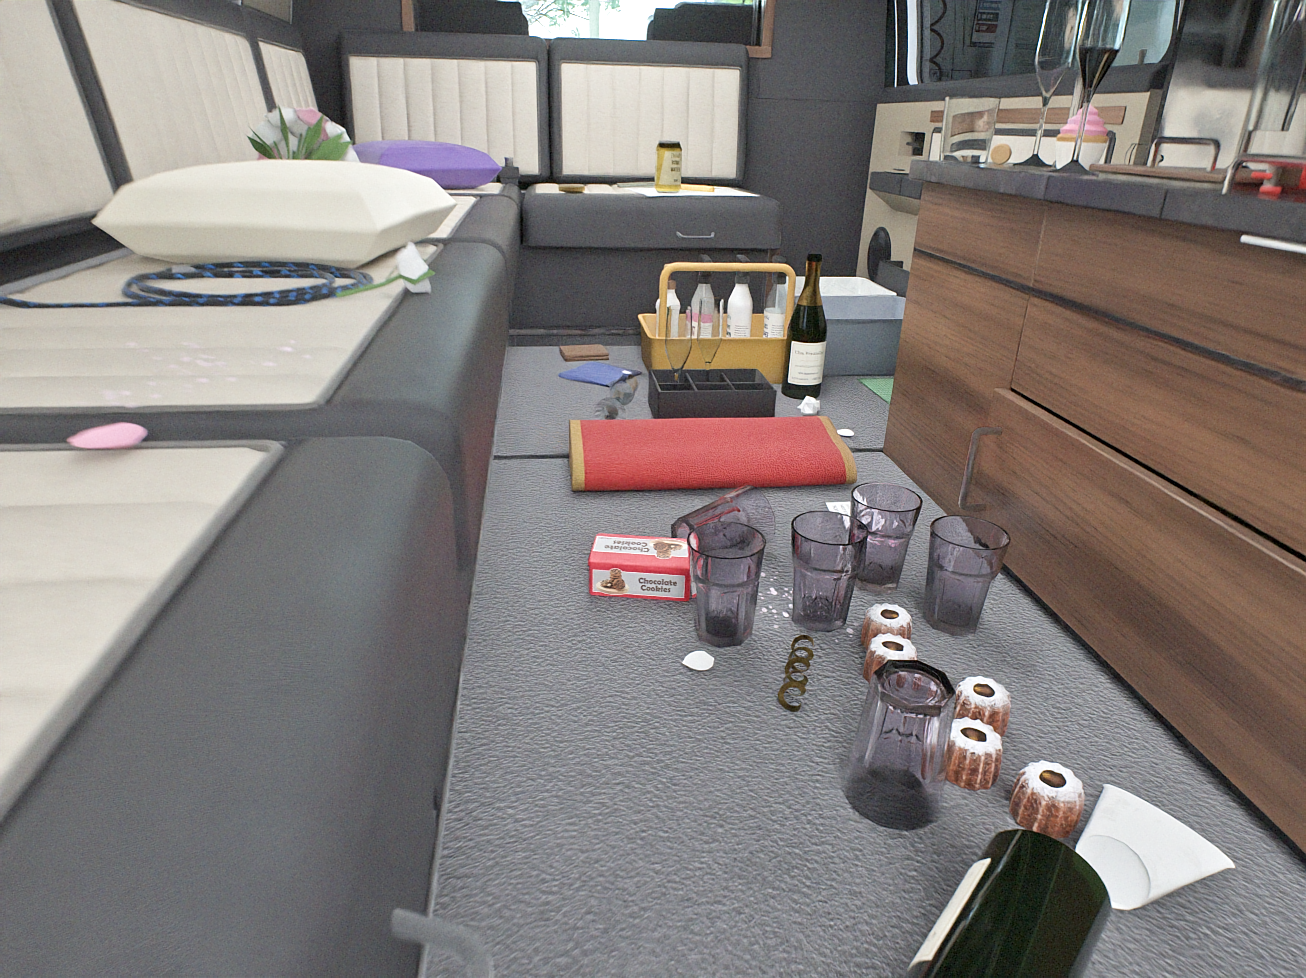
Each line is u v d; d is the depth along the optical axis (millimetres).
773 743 783
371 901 241
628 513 1236
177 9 1379
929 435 1310
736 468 1309
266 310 731
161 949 173
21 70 925
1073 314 943
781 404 1740
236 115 1585
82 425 483
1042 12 1762
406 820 302
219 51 1541
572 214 1976
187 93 1372
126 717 237
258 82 1734
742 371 1711
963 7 2075
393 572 342
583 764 751
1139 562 820
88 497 381
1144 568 813
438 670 398
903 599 1029
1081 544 910
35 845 194
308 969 191
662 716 815
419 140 2066
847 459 1333
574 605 998
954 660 913
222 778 218
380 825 257
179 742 229
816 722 812
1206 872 633
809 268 1688
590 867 647
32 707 245
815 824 693
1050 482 964
